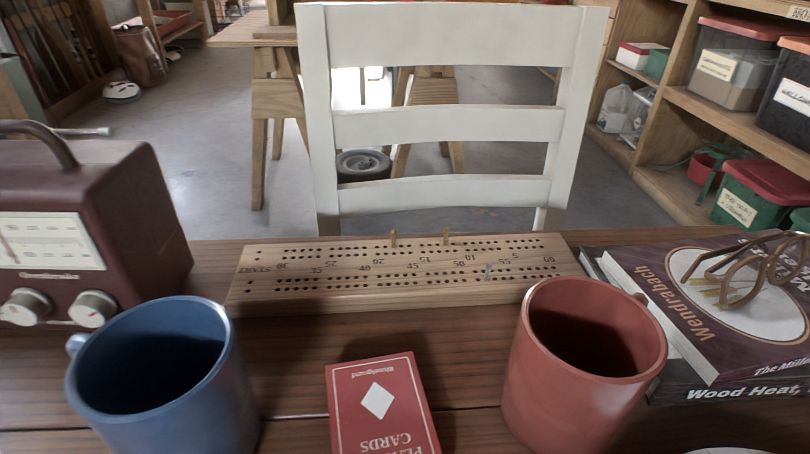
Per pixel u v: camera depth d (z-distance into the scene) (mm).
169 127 2559
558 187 651
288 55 1483
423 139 605
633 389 209
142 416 184
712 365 272
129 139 2401
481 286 368
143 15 3252
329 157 577
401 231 1713
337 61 528
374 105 2954
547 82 3540
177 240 367
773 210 1418
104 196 272
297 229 1708
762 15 1737
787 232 354
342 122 561
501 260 398
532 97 3192
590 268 387
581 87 575
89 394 210
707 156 1968
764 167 1577
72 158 282
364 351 332
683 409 295
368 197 626
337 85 3324
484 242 421
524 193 659
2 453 257
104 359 227
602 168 2228
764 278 319
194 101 2957
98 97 3004
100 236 274
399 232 1707
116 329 232
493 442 274
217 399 211
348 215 636
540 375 229
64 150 277
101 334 224
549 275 384
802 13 1233
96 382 220
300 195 1927
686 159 1962
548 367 221
